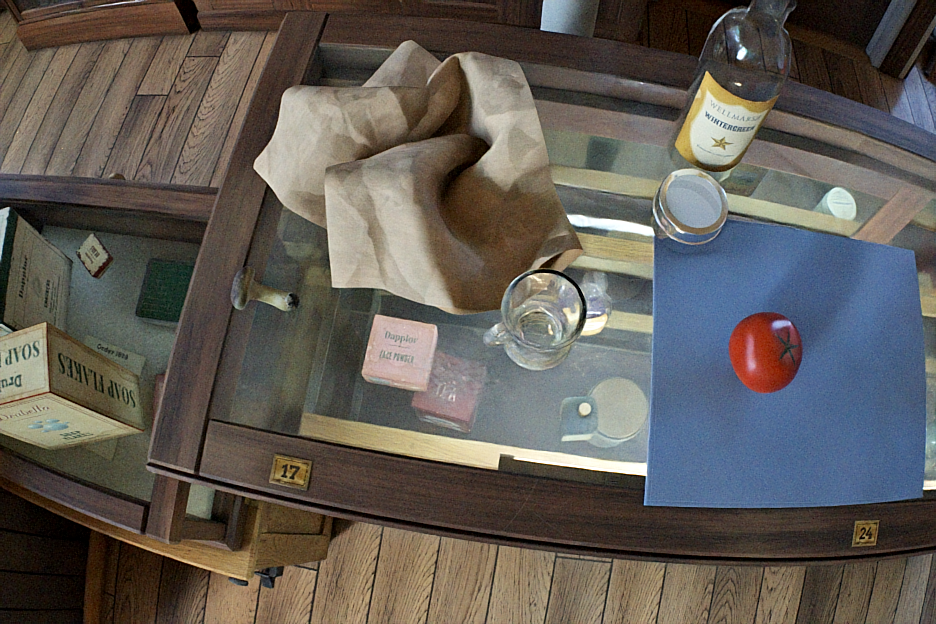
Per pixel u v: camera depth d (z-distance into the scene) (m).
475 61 0.555
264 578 1.106
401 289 0.526
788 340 0.477
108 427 0.678
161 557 1.497
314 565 1.489
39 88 2.032
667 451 0.505
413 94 0.552
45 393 0.532
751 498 0.488
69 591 1.290
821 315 0.535
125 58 2.033
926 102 1.885
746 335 0.483
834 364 0.520
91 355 0.638
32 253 0.698
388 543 1.503
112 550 1.501
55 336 0.566
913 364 0.514
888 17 1.711
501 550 1.489
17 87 2.052
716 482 0.495
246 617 1.447
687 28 1.970
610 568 1.462
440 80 0.561
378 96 0.553
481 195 0.545
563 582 1.457
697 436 0.508
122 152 1.895
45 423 0.613
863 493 0.480
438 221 0.514
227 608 1.454
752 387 0.490
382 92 0.554
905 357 0.517
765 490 0.489
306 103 0.566
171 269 0.971
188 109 1.932
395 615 1.445
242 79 1.958
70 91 2.007
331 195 0.508
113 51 2.052
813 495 0.484
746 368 0.481
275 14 1.935
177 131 1.906
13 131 1.974
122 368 0.710
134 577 1.478
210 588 1.471
